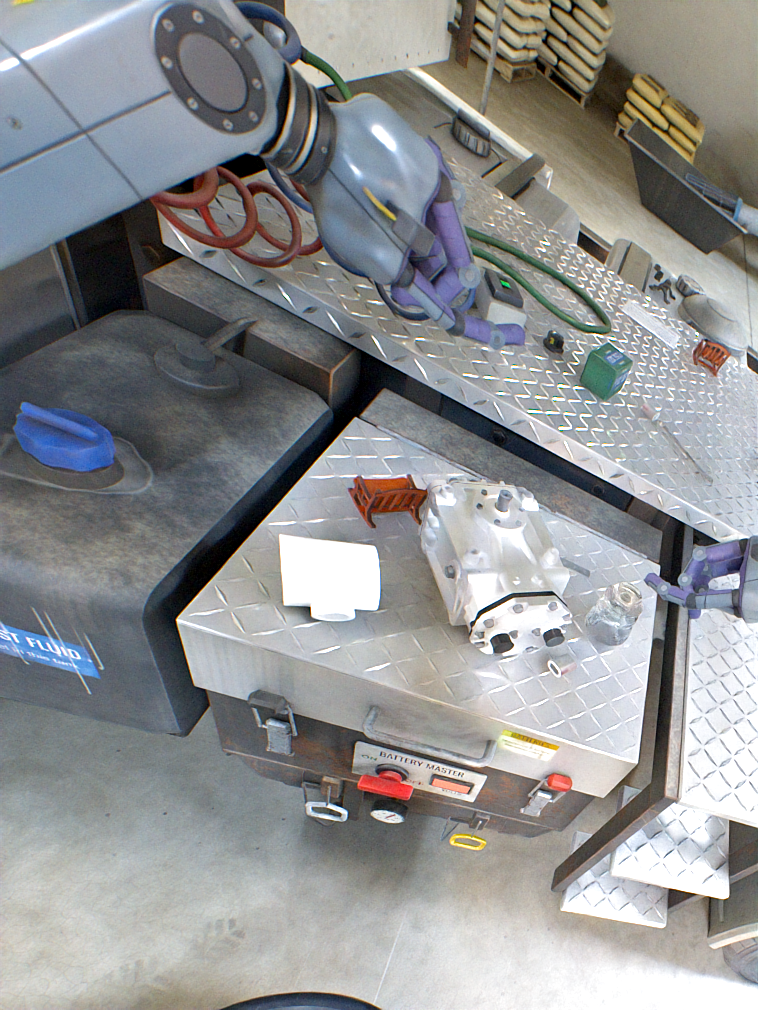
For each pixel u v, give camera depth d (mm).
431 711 745
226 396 792
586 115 6676
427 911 1415
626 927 1676
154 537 643
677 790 819
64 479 615
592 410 1135
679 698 922
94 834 1161
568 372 1163
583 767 861
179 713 787
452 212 447
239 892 1238
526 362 1095
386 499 776
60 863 1113
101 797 1197
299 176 389
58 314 800
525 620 741
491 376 1006
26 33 252
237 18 292
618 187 5801
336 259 801
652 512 1188
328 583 656
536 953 1502
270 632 656
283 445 813
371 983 1279
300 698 726
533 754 831
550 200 1806
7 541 566
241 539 758
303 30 1007
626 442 1142
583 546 1044
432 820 1537
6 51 251
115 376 720
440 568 800
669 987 1651
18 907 1054
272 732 789
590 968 1558
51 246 755
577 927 1597
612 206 5348
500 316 1068
